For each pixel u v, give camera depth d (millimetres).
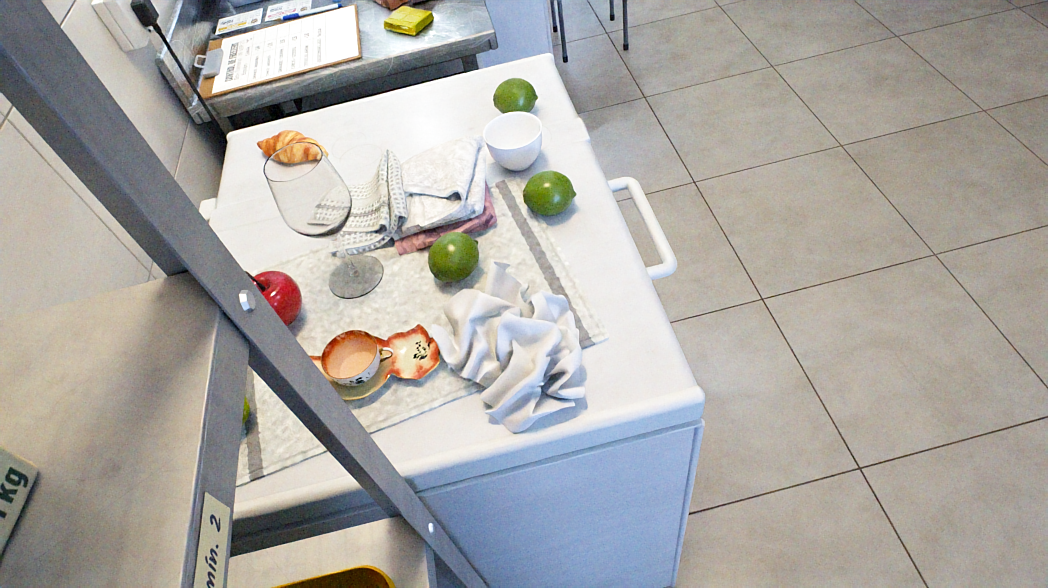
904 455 1434
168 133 1091
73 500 239
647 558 1107
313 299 840
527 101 992
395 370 730
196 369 271
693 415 697
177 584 212
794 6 2667
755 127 2215
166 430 253
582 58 2648
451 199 855
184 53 1175
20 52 194
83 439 256
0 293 643
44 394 274
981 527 1314
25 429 264
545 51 1970
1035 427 1426
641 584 1244
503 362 693
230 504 257
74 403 269
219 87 1174
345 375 739
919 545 1311
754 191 2021
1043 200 1829
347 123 1096
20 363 288
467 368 697
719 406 1576
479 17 1203
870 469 1424
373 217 890
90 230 815
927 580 1268
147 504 233
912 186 1937
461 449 677
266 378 392
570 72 2595
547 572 1048
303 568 571
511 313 684
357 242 880
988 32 2367
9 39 190
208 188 1196
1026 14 2405
